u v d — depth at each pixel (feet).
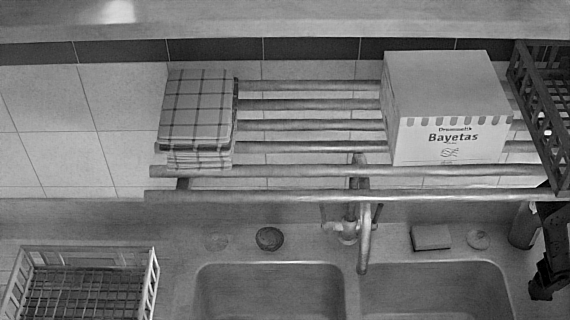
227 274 5.304
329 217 5.391
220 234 5.361
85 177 5.107
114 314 4.825
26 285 4.951
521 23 2.816
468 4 2.916
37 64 4.230
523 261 5.145
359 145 3.739
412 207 5.290
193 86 3.682
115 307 4.850
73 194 5.270
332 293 5.429
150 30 2.858
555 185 3.412
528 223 4.966
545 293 4.765
